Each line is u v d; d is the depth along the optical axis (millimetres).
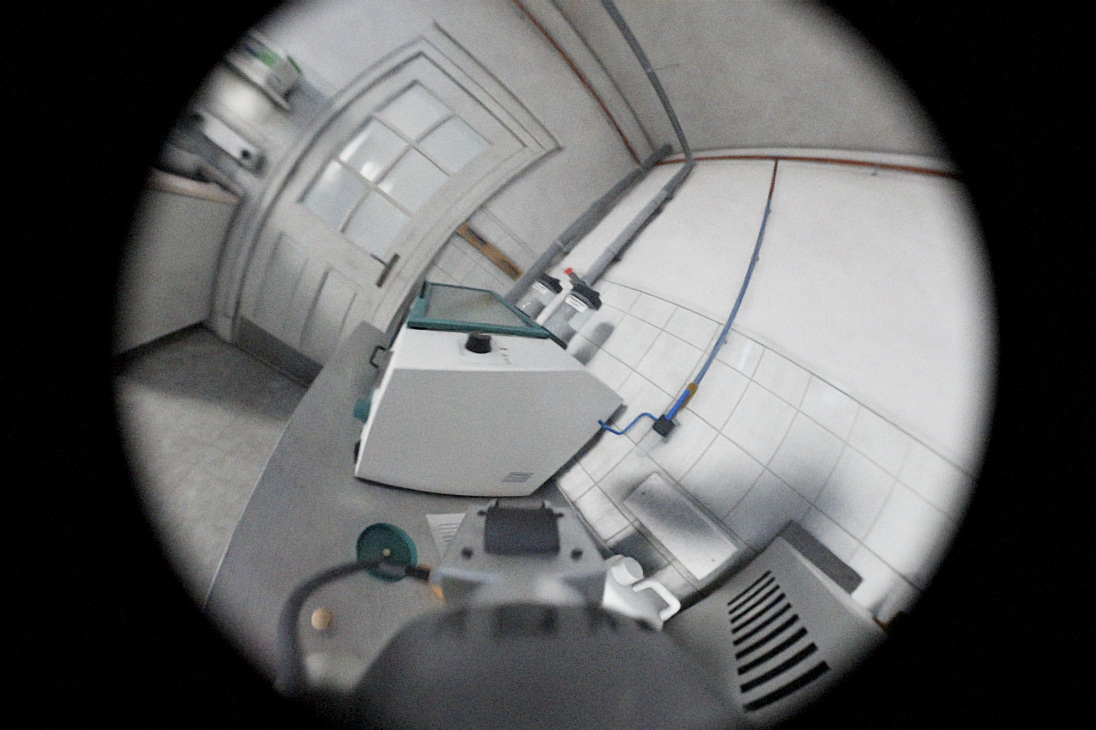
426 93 373
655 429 398
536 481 426
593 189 1165
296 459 109
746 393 327
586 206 1212
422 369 189
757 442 262
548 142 835
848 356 152
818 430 166
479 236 955
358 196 525
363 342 456
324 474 135
